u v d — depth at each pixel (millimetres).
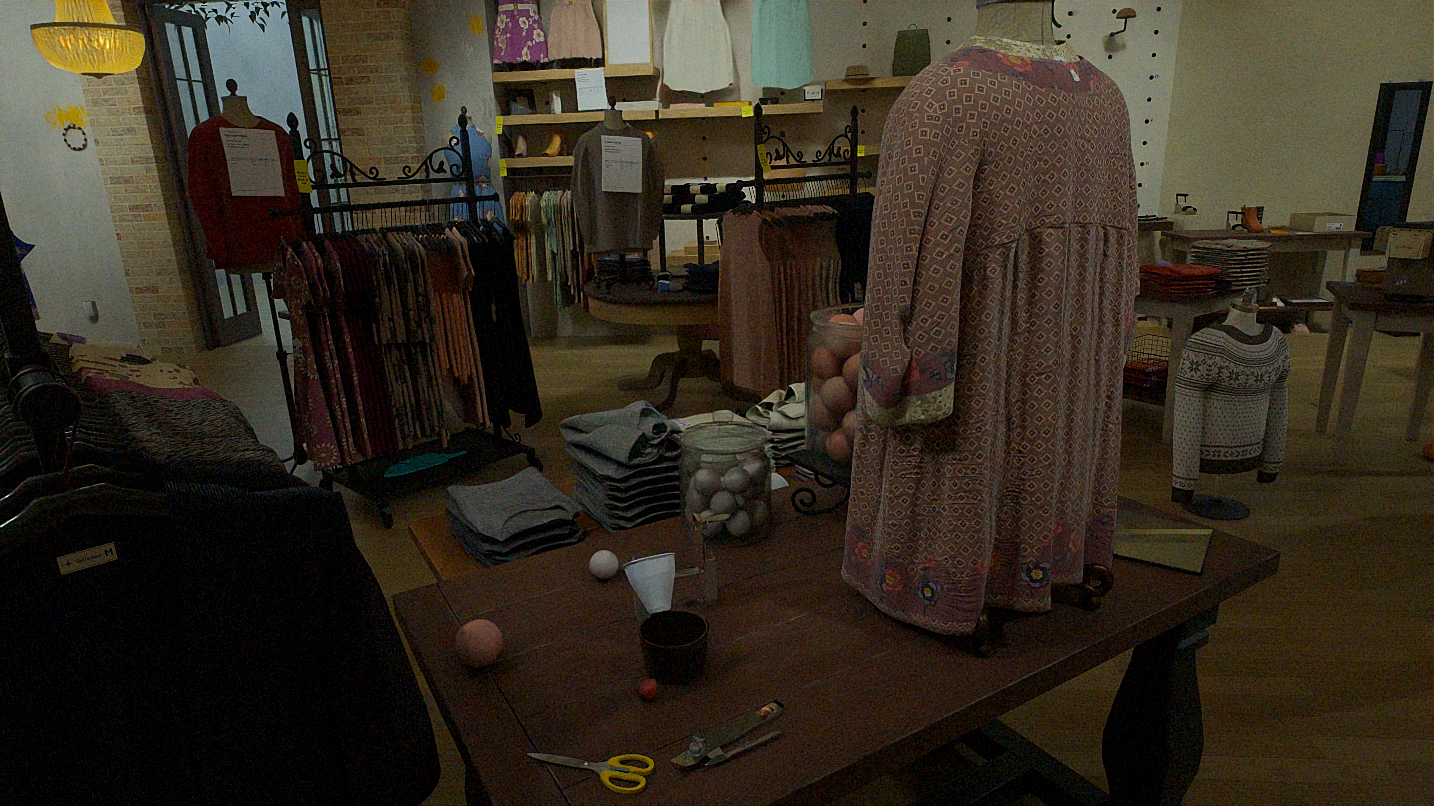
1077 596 1370
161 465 875
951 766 2038
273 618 901
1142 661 1581
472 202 3823
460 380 3762
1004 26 1098
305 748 968
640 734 1081
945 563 1193
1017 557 1191
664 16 6324
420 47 6273
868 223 4118
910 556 1232
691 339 5000
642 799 972
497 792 991
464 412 3947
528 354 3979
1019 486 1168
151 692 847
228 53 10220
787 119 6457
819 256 3994
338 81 6200
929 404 1111
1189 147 6340
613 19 6112
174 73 6579
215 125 3533
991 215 1071
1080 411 1196
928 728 1081
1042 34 1099
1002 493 1178
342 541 938
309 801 973
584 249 6273
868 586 1319
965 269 1102
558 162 6299
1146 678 1576
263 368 6345
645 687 1140
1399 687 2266
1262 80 6168
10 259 799
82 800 808
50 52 5108
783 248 3837
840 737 1063
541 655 1261
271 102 10344
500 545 1728
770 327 3767
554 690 1177
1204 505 3380
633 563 1234
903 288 1080
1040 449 1142
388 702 1008
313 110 6421
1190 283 3886
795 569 1491
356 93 6214
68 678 800
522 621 1356
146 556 829
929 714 1099
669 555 1248
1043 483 1148
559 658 1252
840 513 1713
